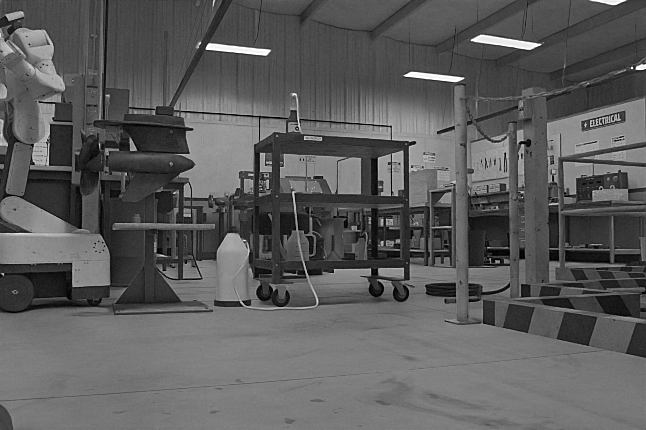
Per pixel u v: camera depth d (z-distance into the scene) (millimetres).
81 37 9919
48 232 3025
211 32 5987
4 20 2952
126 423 1106
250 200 7496
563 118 9986
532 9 10097
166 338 2083
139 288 3138
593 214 5209
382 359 1722
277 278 3025
